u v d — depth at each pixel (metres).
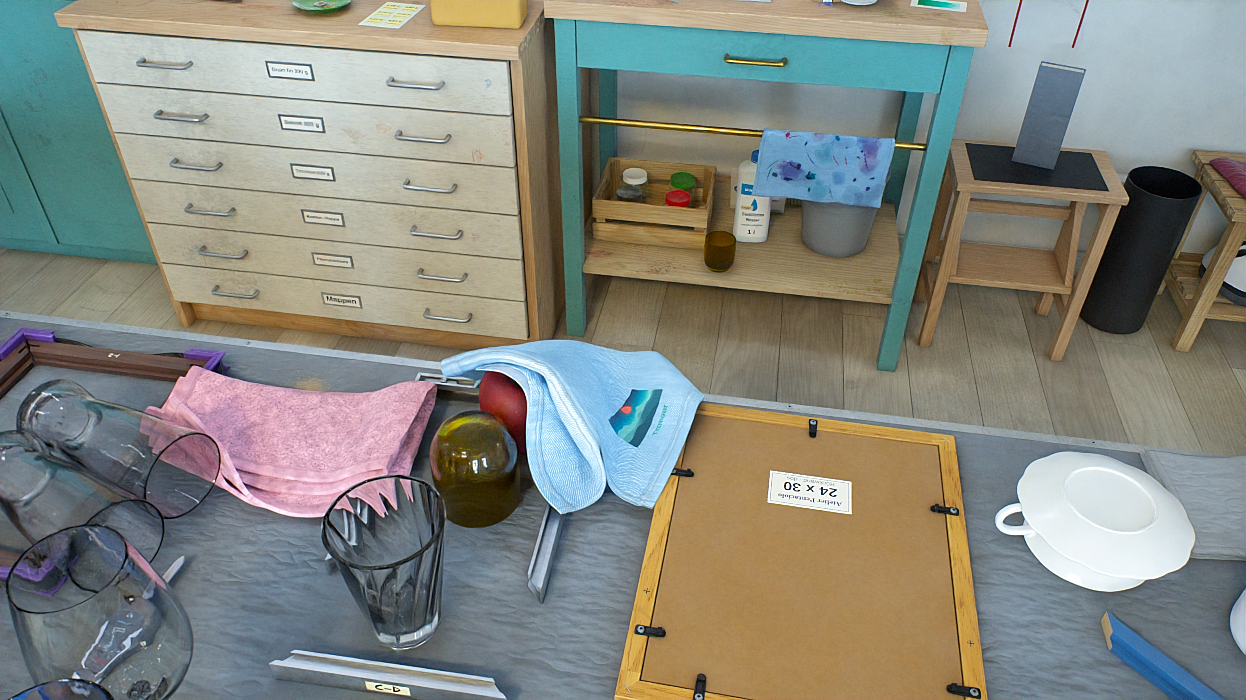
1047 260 2.411
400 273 2.256
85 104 2.372
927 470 0.880
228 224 2.253
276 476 0.868
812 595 0.769
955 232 2.254
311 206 2.178
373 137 2.034
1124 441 2.204
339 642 0.747
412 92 1.951
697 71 1.991
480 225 2.129
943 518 0.834
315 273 2.302
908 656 0.725
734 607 0.759
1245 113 2.385
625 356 1.023
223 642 0.747
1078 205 2.302
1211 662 0.738
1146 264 2.378
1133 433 2.225
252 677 0.723
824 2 1.929
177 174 2.186
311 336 2.495
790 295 2.655
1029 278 2.346
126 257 2.758
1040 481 0.817
